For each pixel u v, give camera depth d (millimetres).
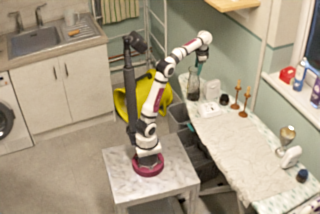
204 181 2598
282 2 1573
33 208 2427
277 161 1593
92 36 2624
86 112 2960
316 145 1612
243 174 1545
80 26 2785
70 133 3073
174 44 2986
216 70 2415
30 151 2899
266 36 1751
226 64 2260
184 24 2679
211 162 2433
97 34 2647
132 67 1505
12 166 2758
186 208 2428
